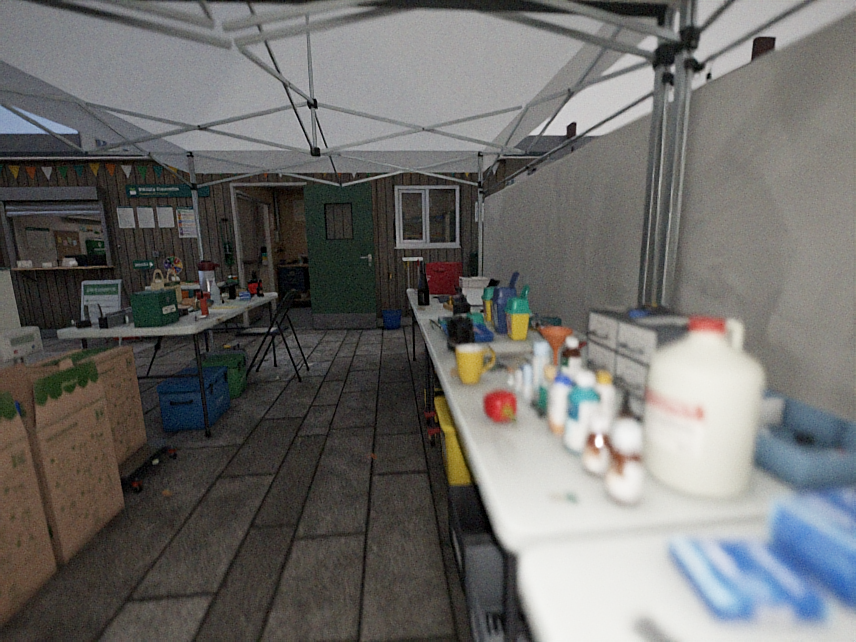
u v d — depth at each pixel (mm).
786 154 1032
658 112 1430
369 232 5617
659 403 702
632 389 1131
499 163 5817
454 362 1488
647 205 1507
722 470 654
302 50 3046
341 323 5894
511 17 1349
